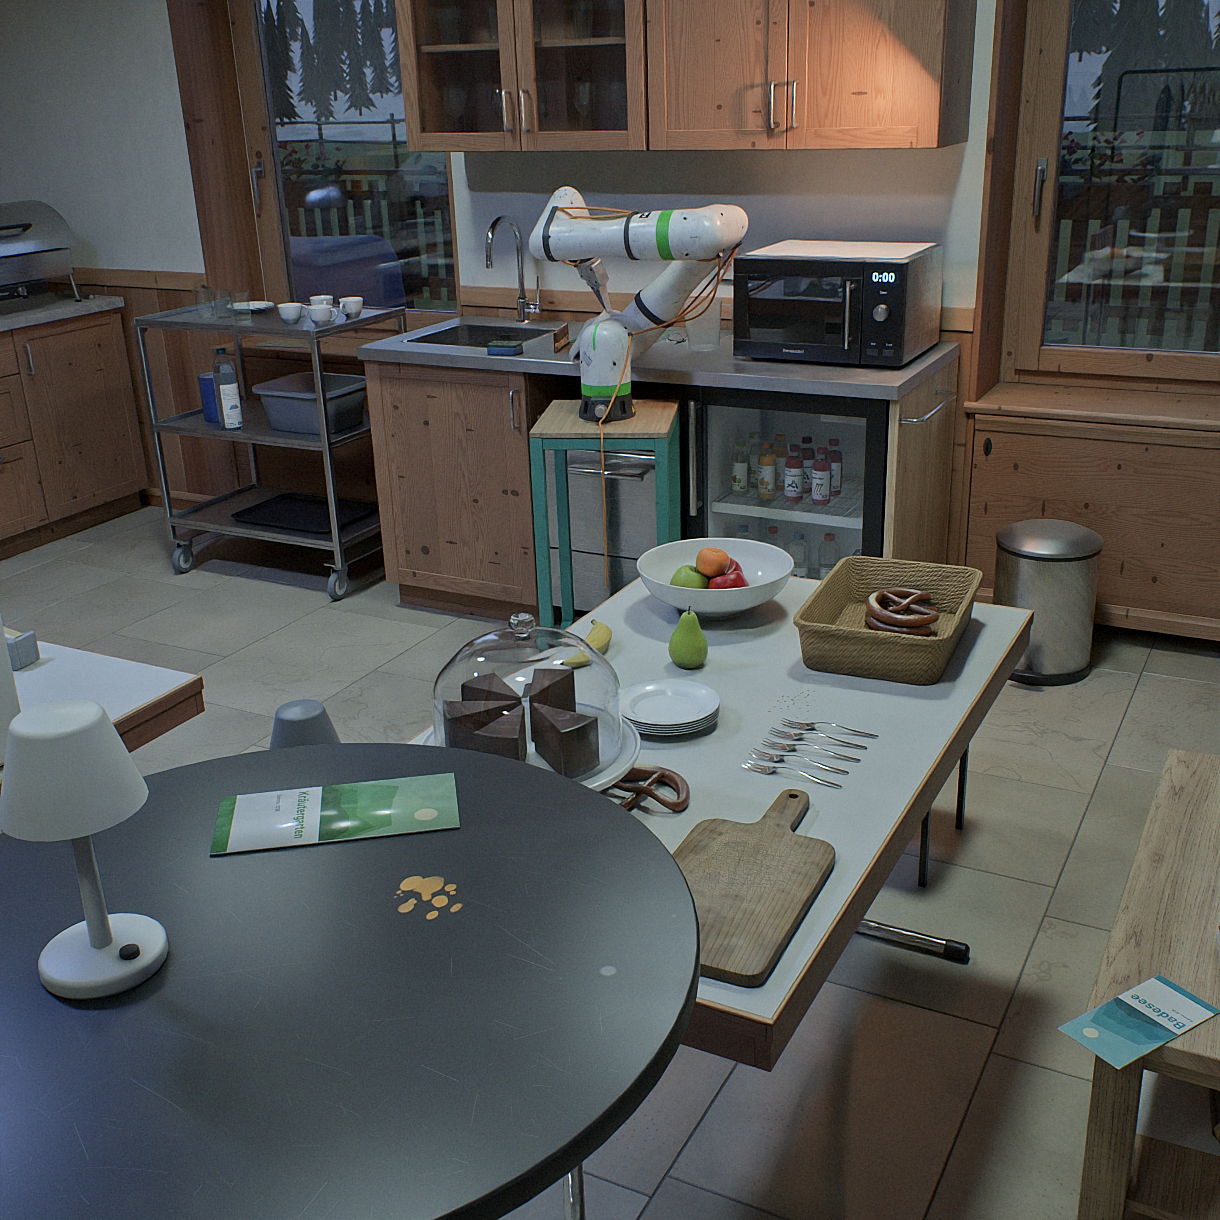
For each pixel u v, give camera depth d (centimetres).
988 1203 217.8
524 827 118.4
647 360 398.9
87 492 556.6
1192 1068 183.3
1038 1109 236.7
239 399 480.1
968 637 240.9
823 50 369.3
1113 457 400.8
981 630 243.6
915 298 374.9
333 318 475.4
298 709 173.8
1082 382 426.6
